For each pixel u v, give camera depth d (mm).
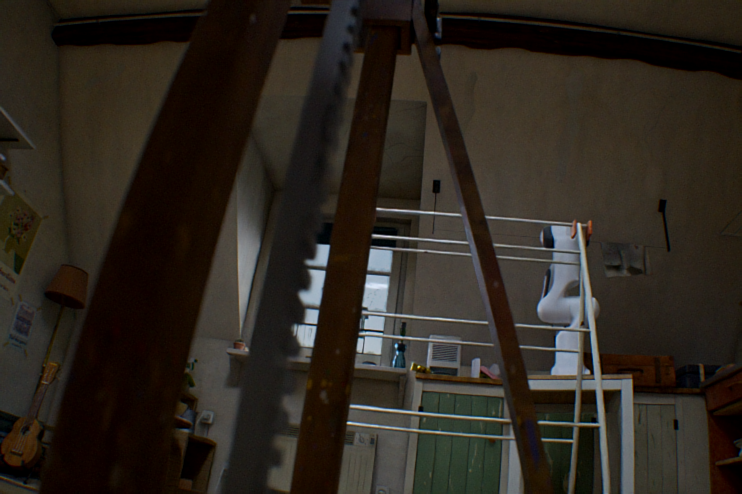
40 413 2980
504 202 2854
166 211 182
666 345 2932
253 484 152
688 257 2795
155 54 2880
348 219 479
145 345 164
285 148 3294
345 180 499
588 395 1995
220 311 3216
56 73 2942
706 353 2913
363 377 3101
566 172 2774
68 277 2992
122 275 171
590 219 2817
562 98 2685
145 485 164
